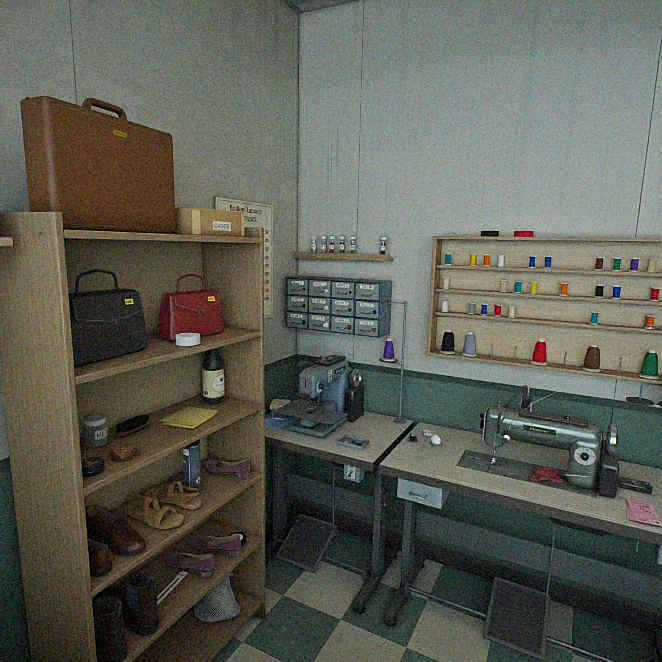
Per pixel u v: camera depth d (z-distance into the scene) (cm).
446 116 213.5
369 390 252.2
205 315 170.7
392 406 247.2
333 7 230.7
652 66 176.7
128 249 161.7
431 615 212.2
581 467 173.4
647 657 192.5
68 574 127.8
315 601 219.2
